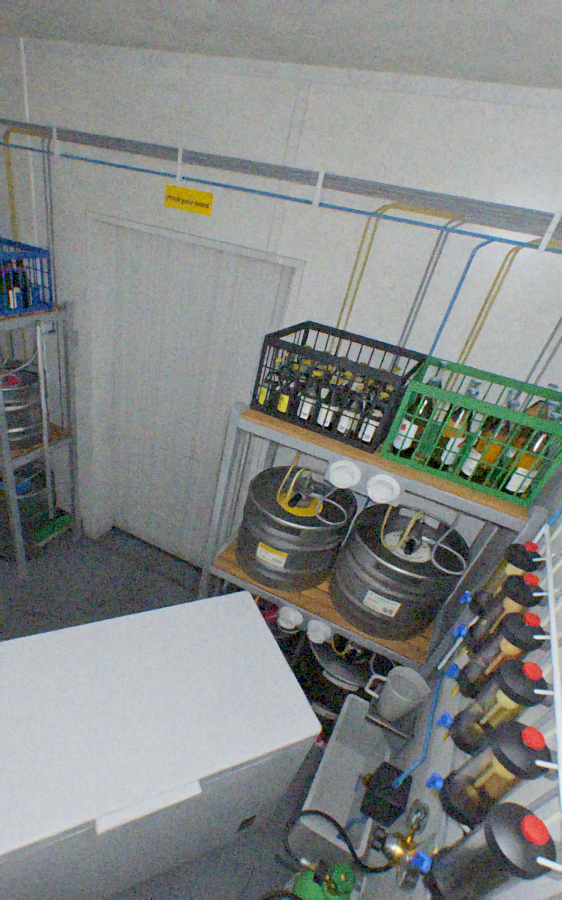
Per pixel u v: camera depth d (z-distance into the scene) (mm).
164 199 1667
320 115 1343
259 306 1878
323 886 1120
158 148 1595
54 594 2479
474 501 1202
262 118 1413
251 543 1681
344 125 1329
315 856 1433
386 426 1345
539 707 742
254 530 1635
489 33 860
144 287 2076
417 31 916
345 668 1876
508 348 1406
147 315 2138
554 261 1261
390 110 1267
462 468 1267
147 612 1526
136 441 2552
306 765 1942
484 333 1417
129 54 1491
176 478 2546
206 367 2127
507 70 1040
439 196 1275
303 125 1374
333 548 1640
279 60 1307
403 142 1287
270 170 1434
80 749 1141
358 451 1317
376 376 1212
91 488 2651
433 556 1483
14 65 1687
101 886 1373
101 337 2179
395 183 1340
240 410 1391
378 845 908
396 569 1422
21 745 1127
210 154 1489
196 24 1128
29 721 1177
